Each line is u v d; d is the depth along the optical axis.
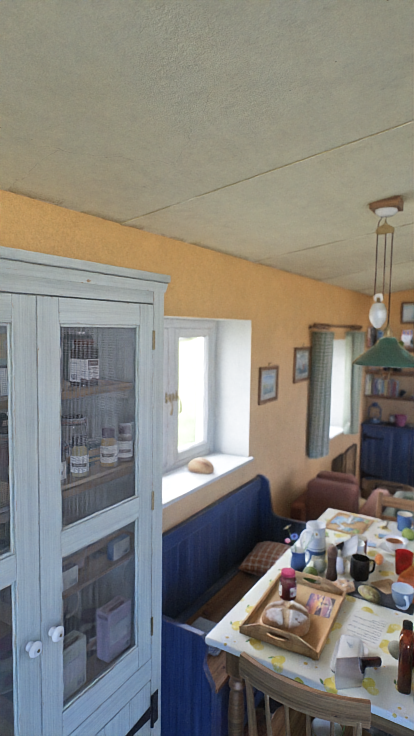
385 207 1.993
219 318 2.614
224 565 2.774
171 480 2.546
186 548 2.407
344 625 1.822
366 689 1.500
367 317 5.602
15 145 1.190
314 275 3.705
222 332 3.066
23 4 0.756
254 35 0.893
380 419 5.726
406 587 1.970
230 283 2.699
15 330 0.957
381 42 0.959
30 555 1.019
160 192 1.615
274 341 3.282
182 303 2.299
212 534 2.631
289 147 1.388
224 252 2.589
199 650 1.889
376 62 1.024
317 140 1.365
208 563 2.610
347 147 1.423
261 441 3.187
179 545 2.350
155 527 1.402
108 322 1.186
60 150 1.242
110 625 1.295
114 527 1.247
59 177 1.404
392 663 1.619
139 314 1.287
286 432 3.570
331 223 2.264
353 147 1.429
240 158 1.423
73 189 1.503
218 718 1.986
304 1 0.822
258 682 1.431
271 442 3.334
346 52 0.977
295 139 1.342
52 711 1.097
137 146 1.271
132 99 1.052
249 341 2.969
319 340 3.848
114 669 1.278
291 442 3.672
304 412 3.890
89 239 1.758
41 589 1.050
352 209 2.079
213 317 2.558
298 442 3.807
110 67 0.935
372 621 1.850
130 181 1.494
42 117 1.080
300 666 1.598
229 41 0.901
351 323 4.999
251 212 1.951
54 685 1.098
